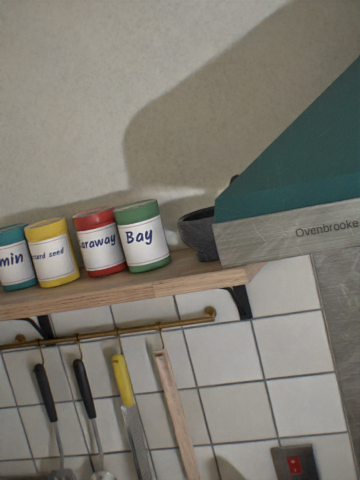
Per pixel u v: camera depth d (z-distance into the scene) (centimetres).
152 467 191.6
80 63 175.5
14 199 187.5
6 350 196.2
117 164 178.2
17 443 201.3
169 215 177.3
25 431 200.4
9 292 178.1
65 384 193.4
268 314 174.6
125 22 170.6
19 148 184.3
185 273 156.9
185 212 176.0
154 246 165.2
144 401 188.1
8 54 180.0
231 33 164.7
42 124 181.3
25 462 202.0
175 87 170.6
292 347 174.6
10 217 188.9
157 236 165.5
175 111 171.7
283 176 118.2
